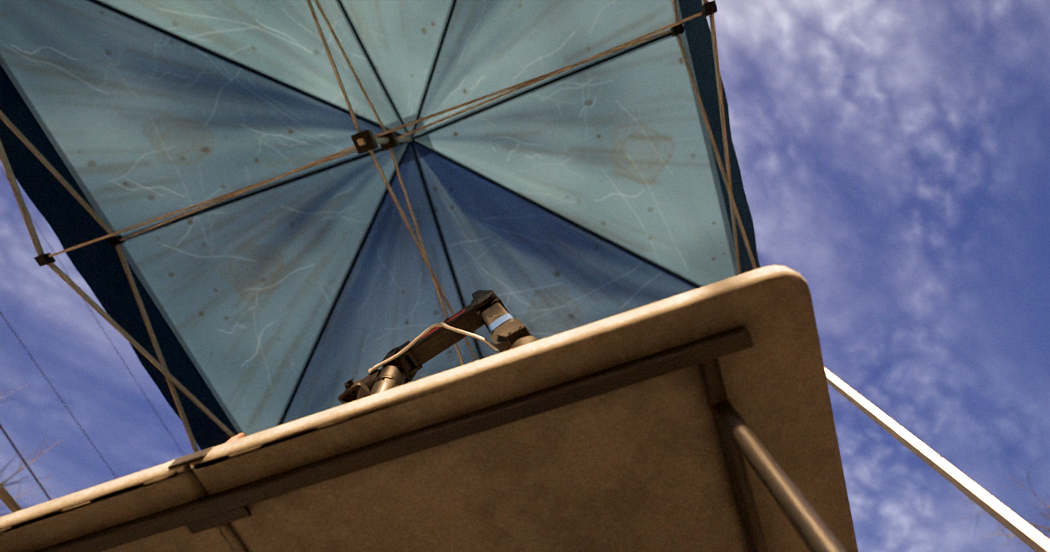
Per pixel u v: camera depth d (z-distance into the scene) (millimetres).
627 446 704
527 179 2762
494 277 2804
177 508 709
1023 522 1175
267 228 2709
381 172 2130
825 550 424
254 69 2579
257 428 2898
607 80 2421
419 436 665
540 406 653
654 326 646
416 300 2842
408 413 680
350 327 2882
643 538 758
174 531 736
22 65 2252
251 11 2378
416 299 2842
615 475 720
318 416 698
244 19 2401
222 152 2568
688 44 2266
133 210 2498
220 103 2518
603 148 2531
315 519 734
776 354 663
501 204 2838
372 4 2458
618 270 2745
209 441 2661
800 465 721
